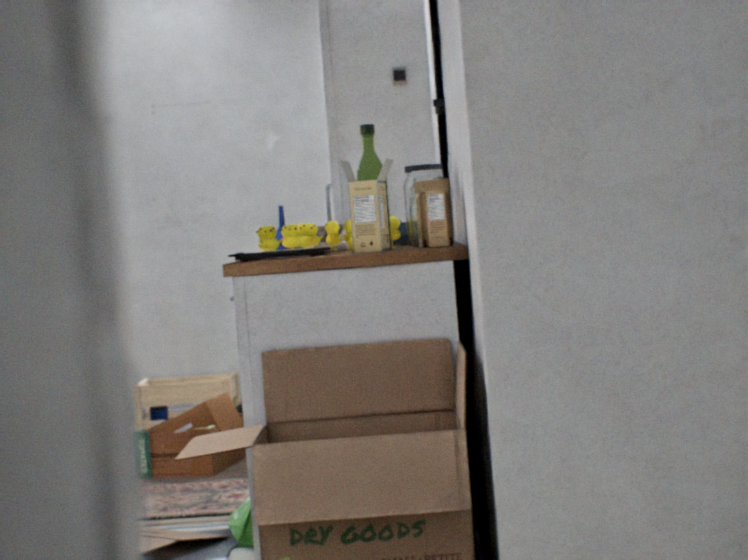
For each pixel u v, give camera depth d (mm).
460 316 3780
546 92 2543
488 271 2559
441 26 3545
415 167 3292
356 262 2896
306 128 6833
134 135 6858
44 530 339
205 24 6827
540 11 2538
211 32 6827
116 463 426
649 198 2546
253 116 6838
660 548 2571
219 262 6872
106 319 426
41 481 340
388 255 2893
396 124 3715
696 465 2563
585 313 2557
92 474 392
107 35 6842
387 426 2888
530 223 2554
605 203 2548
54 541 348
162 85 6845
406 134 3715
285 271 2901
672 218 2546
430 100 3710
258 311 2910
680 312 2552
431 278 2897
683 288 2550
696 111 2537
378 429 2889
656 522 2569
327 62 3712
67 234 384
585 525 2573
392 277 2899
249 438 2705
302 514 2550
